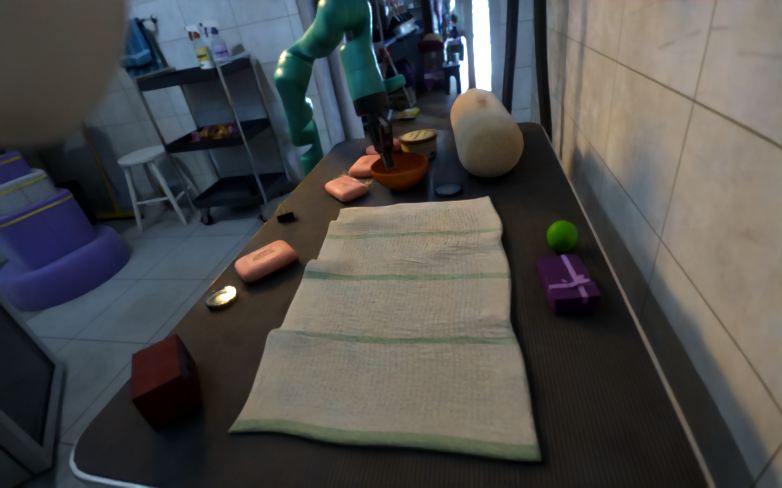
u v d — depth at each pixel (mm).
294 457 342
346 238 654
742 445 372
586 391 349
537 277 495
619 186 709
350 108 2241
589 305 424
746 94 354
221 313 542
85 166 2678
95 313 1697
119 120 2436
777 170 319
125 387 449
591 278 476
